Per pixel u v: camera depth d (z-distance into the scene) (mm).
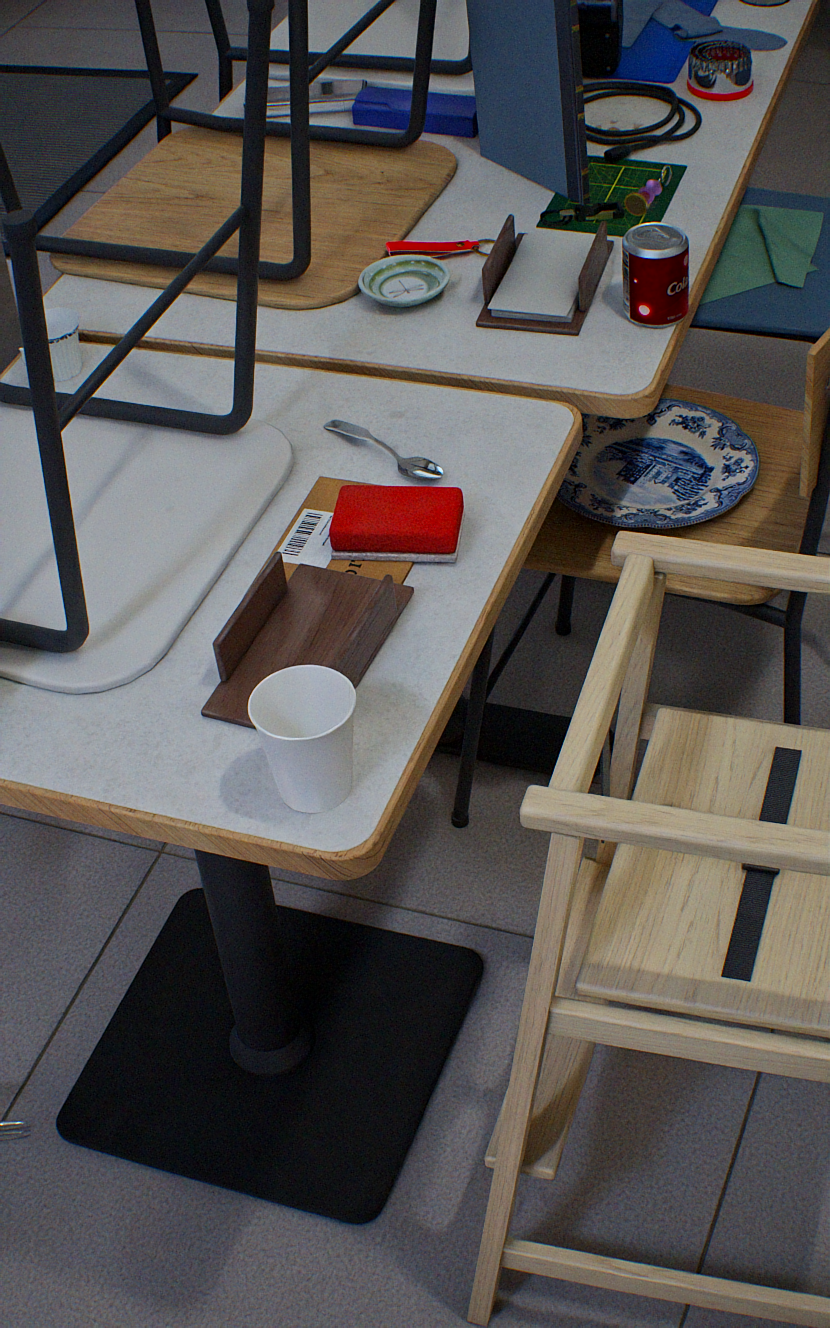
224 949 2028
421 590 1624
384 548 1640
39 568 1674
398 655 1565
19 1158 2104
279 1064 2141
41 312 1297
